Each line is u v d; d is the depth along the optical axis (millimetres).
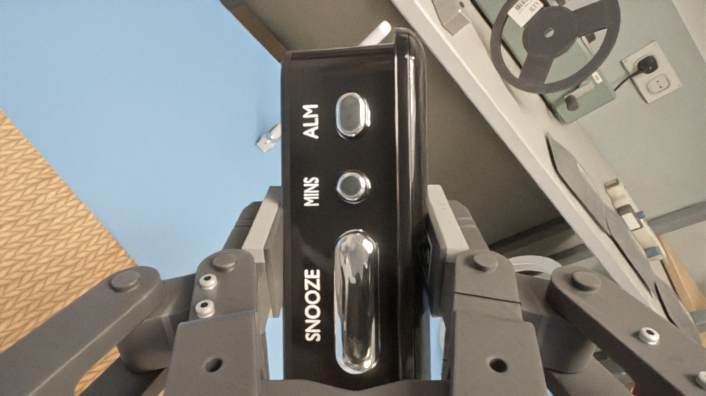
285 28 1222
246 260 83
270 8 1197
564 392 77
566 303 73
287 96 106
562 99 804
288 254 105
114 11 379
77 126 305
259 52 512
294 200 105
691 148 1096
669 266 1134
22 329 227
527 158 566
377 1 1097
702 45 947
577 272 77
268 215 102
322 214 104
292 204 105
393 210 102
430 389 58
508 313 69
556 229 1307
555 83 579
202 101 406
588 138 1116
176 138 363
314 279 104
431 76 1182
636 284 652
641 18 948
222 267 79
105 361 247
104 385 78
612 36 530
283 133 106
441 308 95
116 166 312
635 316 68
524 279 85
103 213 290
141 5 406
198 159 370
